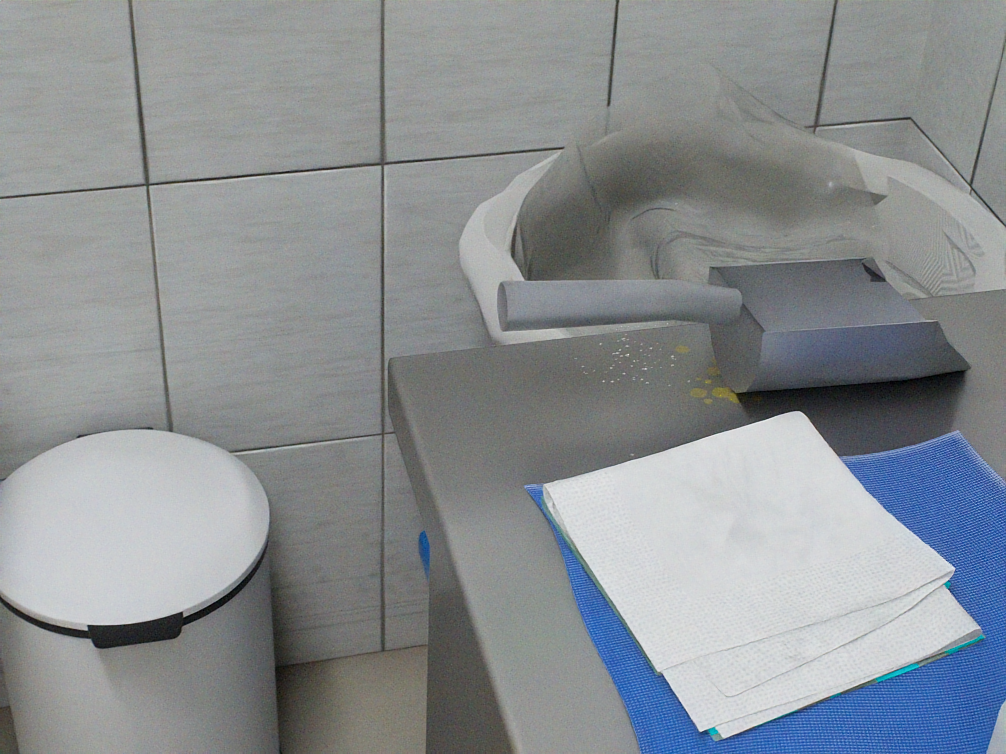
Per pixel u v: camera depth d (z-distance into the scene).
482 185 1.554
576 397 0.844
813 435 0.795
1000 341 0.897
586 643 0.712
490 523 0.769
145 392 1.599
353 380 1.649
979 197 1.515
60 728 1.498
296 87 1.451
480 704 0.723
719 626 0.710
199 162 1.471
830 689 0.692
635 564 0.737
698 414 0.838
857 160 1.357
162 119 1.438
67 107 1.411
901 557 0.742
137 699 1.465
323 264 1.563
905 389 0.861
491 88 1.496
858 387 0.860
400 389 0.845
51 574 1.421
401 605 1.844
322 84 1.455
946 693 0.697
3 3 1.346
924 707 0.690
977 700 0.694
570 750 0.667
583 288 0.812
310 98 1.460
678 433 0.825
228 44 1.413
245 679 1.534
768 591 0.728
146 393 1.600
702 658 0.697
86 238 1.489
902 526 0.755
